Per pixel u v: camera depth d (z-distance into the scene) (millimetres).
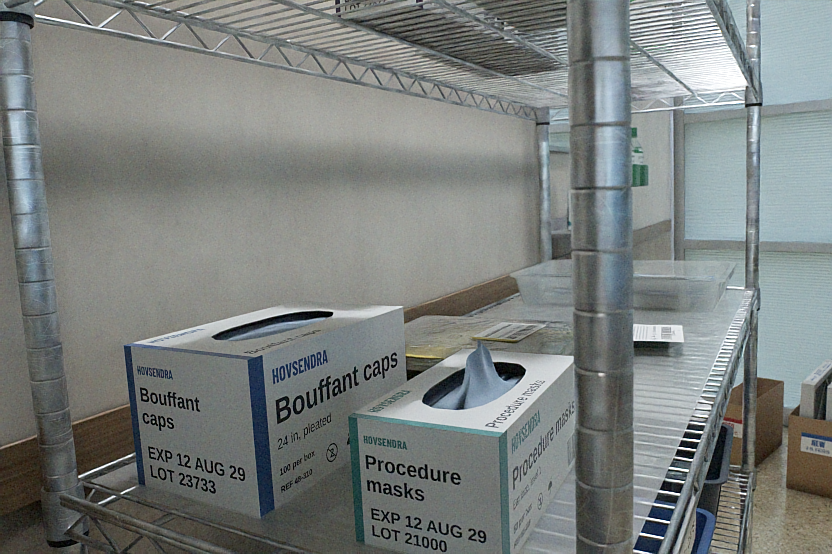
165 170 640
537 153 1550
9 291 512
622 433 275
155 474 506
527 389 447
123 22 595
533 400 423
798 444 2318
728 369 754
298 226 814
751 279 1289
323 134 853
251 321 582
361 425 405
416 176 1062
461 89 1128
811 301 2834
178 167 653
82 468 562
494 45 812
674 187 3204
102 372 585
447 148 1153
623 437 276
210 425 468
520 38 766
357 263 924
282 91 783
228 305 716
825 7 2664
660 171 2951
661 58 940
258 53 747
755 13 1227
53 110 540
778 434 2711
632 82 1151
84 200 567
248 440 451
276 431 468
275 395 467
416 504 394
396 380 614
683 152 3152
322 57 847
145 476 512
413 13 643
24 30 471
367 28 680
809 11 2707
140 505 619
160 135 634
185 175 661
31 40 522
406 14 647
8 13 459
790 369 2927
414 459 391
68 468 507
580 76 262
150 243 627
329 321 565
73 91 555
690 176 3150
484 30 725
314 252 842
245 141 732
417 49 817
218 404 461
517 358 530
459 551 385
